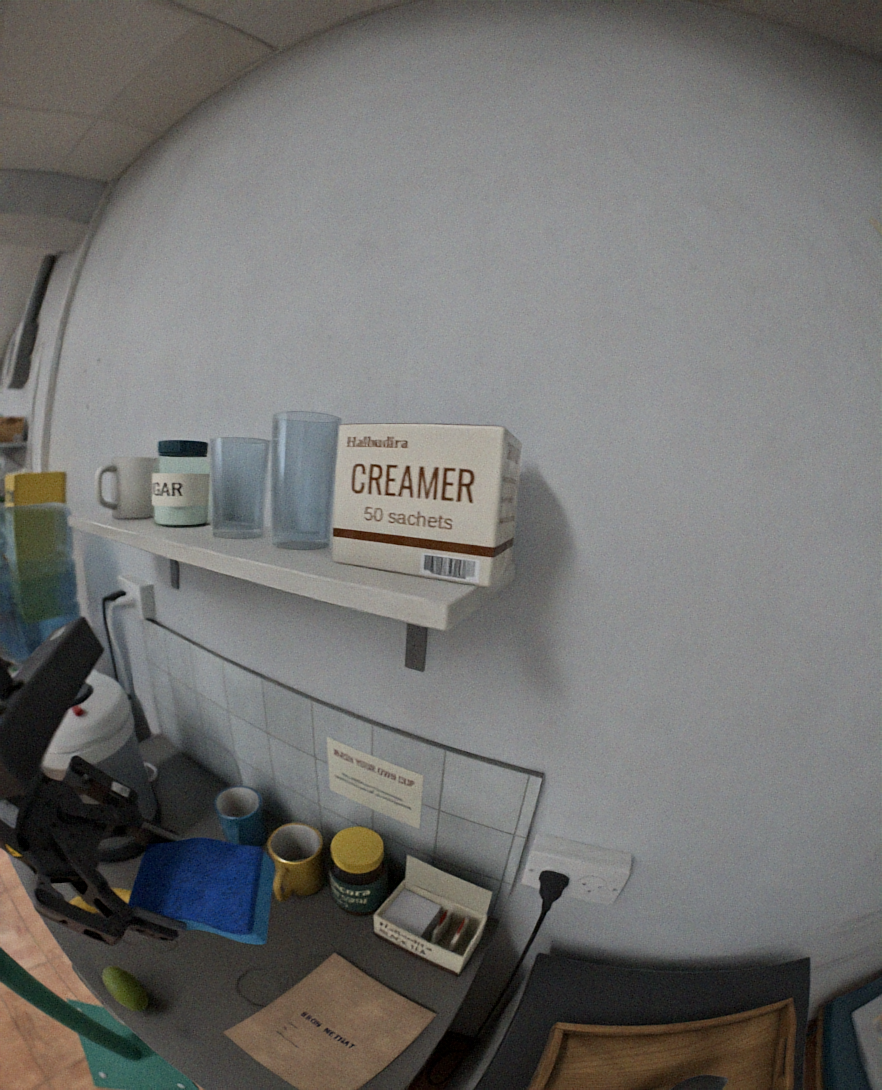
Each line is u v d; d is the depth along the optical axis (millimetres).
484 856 435
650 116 232
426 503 277
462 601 250
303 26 298
